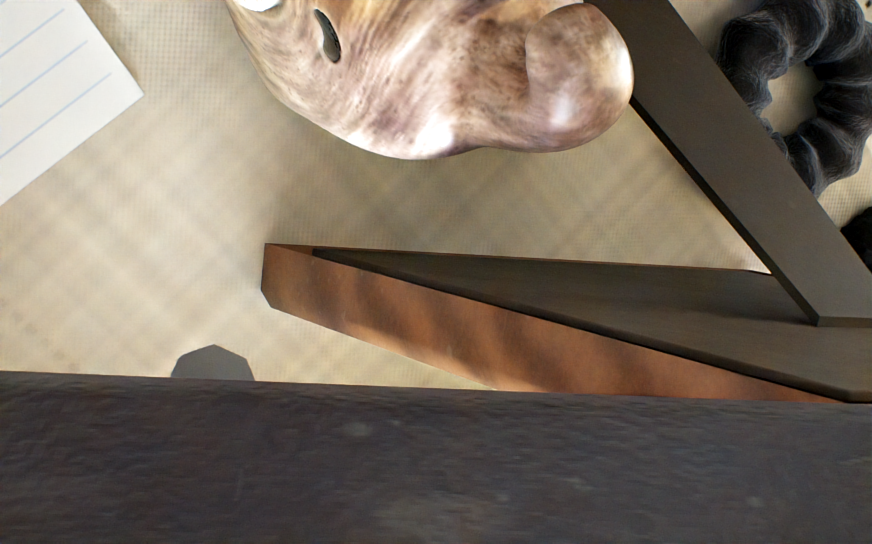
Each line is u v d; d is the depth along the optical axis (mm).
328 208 386
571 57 262
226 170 369
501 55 287
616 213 431
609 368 256
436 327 306
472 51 286
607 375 257
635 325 278
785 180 350
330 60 301
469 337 295
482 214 409
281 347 393
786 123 450
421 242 403
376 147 306
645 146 428
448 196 402
